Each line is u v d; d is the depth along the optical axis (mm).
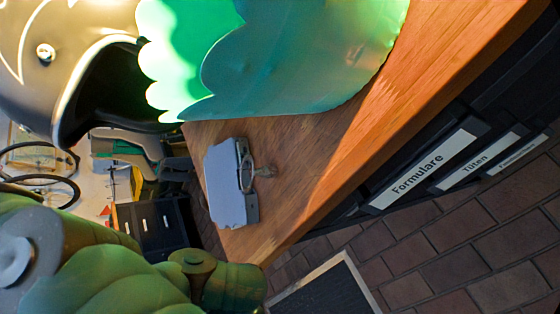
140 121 409
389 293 1211
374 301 1275
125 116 404
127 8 243
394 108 179
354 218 485
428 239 1070
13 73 227
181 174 2881
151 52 234
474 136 232
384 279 1229
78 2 224
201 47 259
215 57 117
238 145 318
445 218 1009
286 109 190
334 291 1471
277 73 144
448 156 250
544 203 781
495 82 260
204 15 258
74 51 229
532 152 797
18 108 247
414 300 1119
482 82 244
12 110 251
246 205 309
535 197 796
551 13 197
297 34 129
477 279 936
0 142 2918
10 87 234
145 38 255
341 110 215
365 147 199
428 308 1074
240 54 122
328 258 1506
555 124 748
